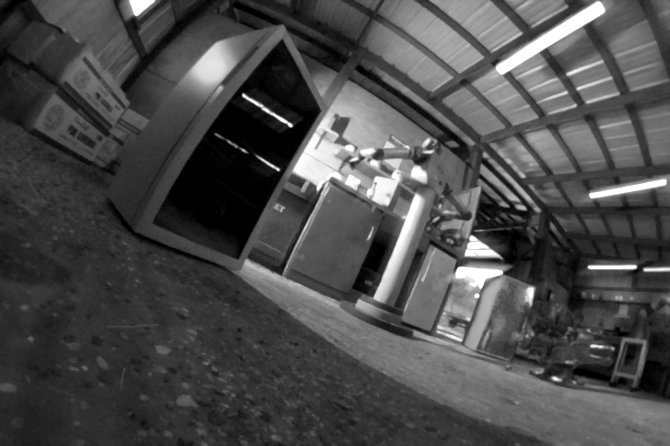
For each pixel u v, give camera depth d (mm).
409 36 2513
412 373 581
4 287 87
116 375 127
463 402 431
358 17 2598
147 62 2160
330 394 303
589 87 1574
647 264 2647
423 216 1696
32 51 577
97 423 74
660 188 1555
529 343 1187
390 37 2704
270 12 3137
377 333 1092
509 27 1684
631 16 671
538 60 1796
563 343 1122
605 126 1774
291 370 334
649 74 877
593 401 596
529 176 3713
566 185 3191
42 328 99
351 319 1214
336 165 2739
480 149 3561
